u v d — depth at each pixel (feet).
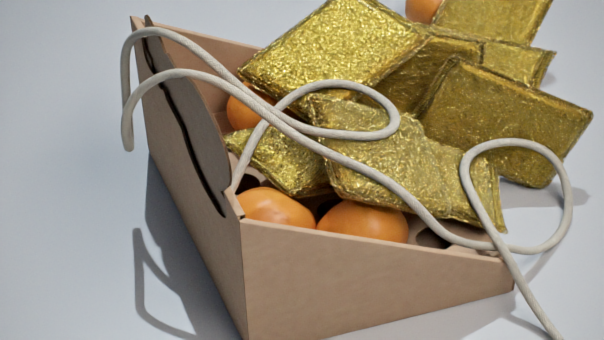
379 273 2.957
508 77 3.306
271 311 2.937
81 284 3.210
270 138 3.197
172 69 2.896
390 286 3.004
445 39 3.356
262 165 3.131
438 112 3.344
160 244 3.306
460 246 3.145
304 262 2.848
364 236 2.963
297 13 4.010
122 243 3.311
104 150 3.567
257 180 3.464
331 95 3.229
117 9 4.041
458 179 3.187
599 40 3.893
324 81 3.220
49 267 3.253
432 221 2.952
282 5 4.042
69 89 3.760
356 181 2.904
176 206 3.394
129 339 3.081
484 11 3.698
